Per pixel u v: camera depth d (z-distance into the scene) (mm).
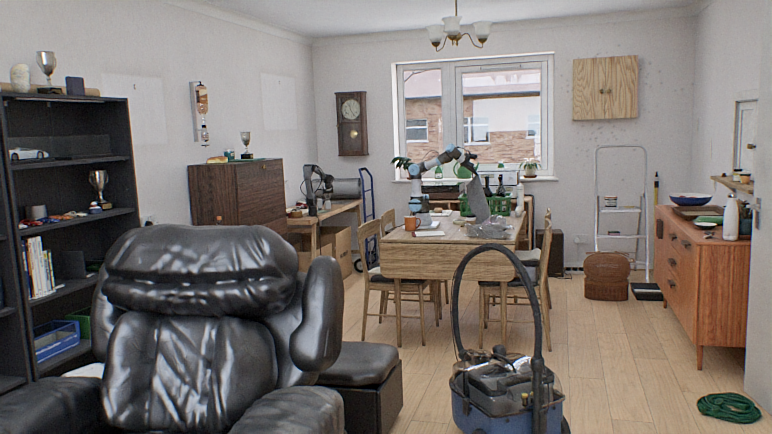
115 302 2084
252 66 5184
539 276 4121
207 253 2014
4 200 2553
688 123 5554
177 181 4172
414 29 6023
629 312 4608
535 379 2505
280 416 1718
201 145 4450
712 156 4802
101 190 3282
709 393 3223
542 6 5095
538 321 2486
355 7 4816
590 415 3036
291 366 2138
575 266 6012
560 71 5784
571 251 6015
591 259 4861
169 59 4082
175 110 4148
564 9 5275
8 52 2891
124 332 2017
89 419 2028
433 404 3224
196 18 4384
